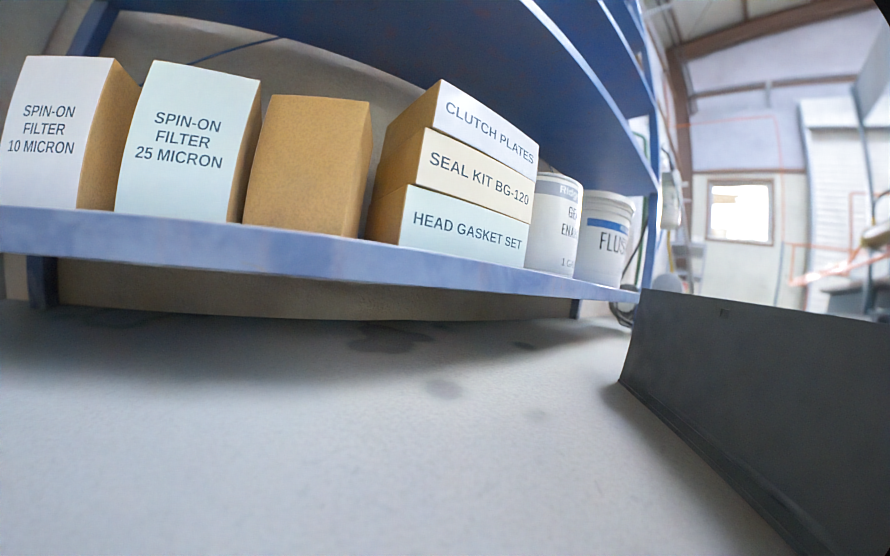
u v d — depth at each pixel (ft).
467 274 0.728
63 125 0.214
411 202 0.814
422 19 0.853
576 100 1.246
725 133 6.598
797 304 4.510
